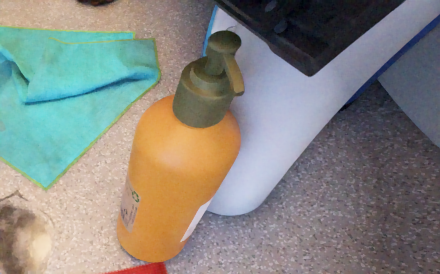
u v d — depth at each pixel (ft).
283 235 1.333
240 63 0.938
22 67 1.746
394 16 0.766
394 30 0.792
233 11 0.730
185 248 1.325
